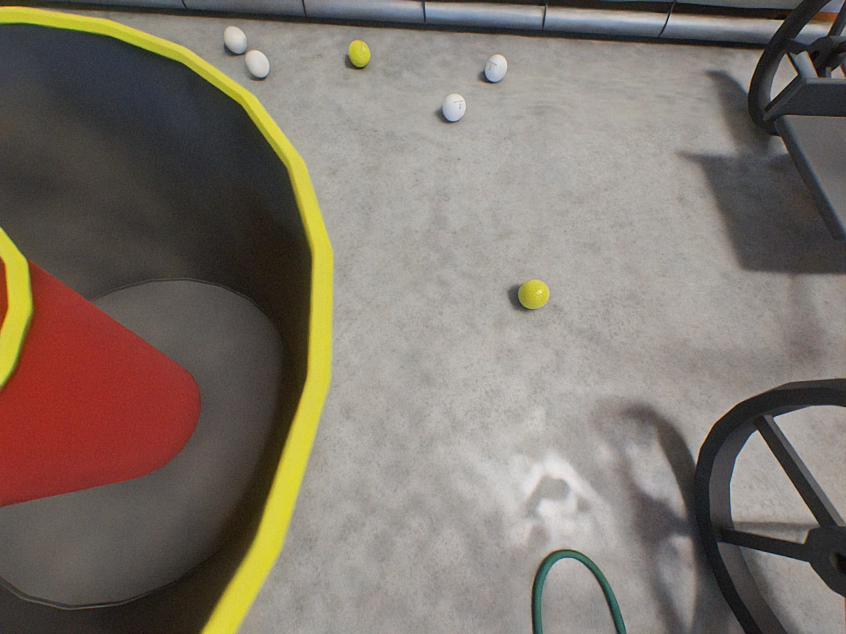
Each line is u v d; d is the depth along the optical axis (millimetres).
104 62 299
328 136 629
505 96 679
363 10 719
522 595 377
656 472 427
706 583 385
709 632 368
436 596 375
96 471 308
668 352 486
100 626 328
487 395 458
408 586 378
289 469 157
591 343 489
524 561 389
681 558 393
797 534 405
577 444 437
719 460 386
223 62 700
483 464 426
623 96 686
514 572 385
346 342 482
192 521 390
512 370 472
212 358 461
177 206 405
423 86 685
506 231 558
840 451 441
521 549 393
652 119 663
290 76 688
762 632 329
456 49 731
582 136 642
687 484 422
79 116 340
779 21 711
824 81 466
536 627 362
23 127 343
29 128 344
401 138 631
